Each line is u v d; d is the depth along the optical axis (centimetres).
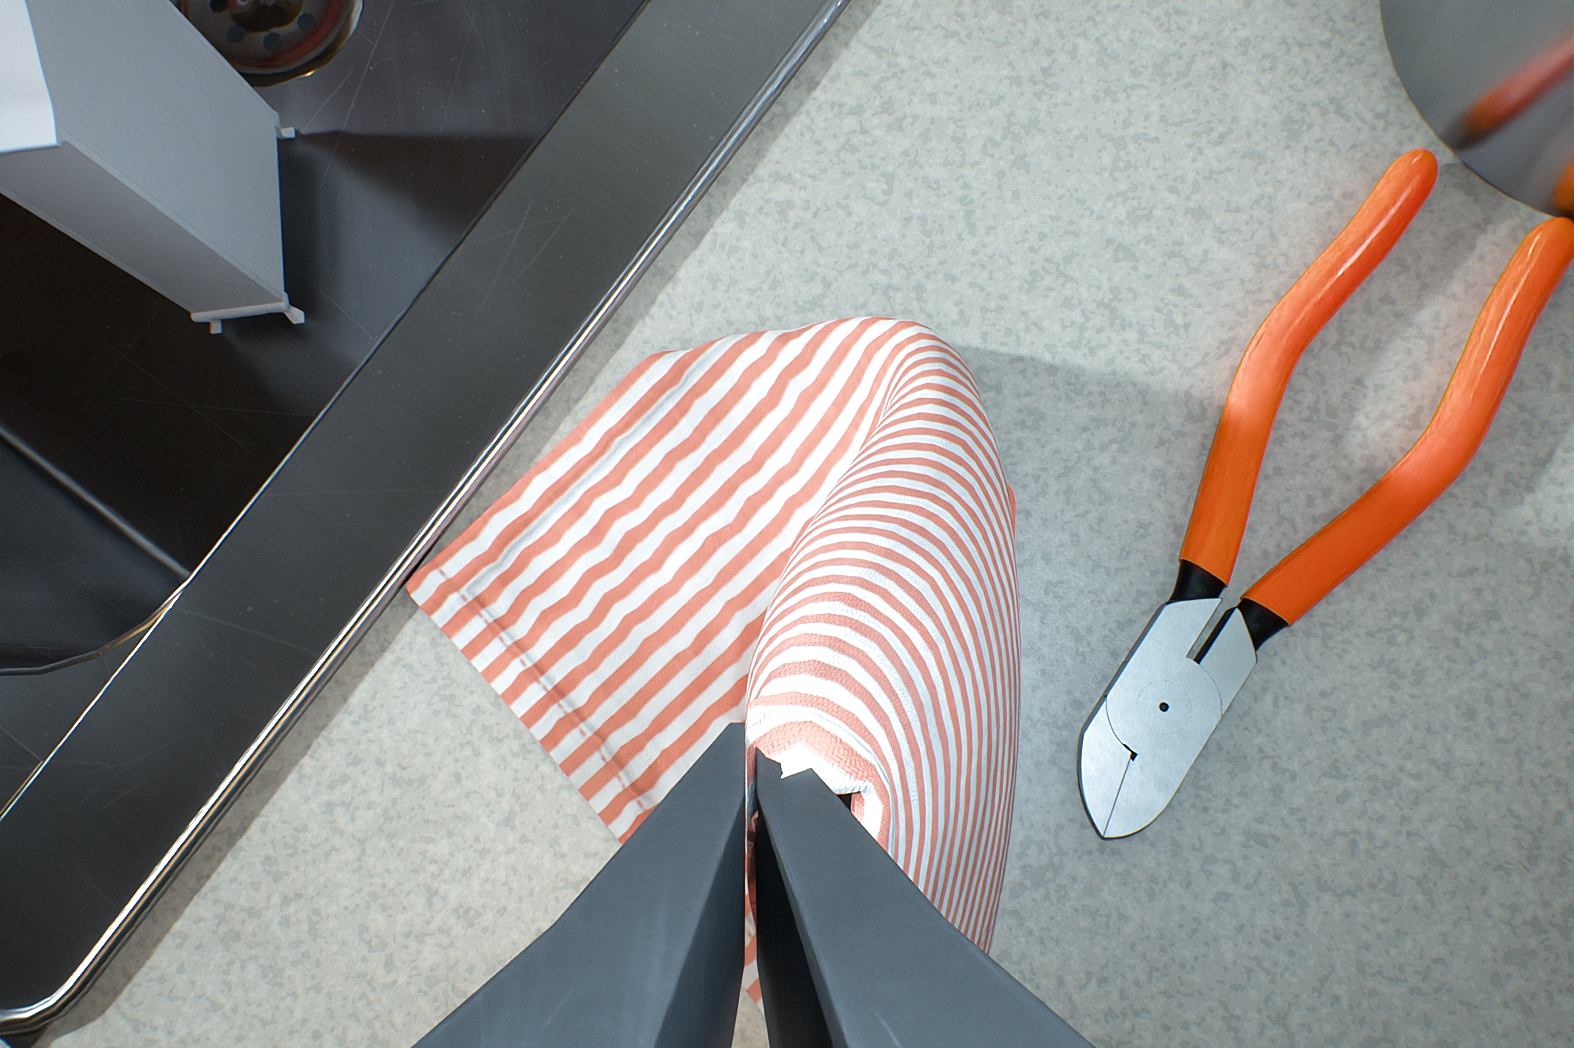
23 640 36.8
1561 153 28.9
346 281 53.7
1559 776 29.4
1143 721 29.2
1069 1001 29.3
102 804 31.4
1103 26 33.1
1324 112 32.3
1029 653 30.6
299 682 31.5
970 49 33.2
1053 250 32.2
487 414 32.3
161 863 30.8
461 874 30.7
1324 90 32.4
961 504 21.1
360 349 53.2
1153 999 29.2
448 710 31.3
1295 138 32.3
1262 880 29.4
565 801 30.8
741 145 33.0
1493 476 30.6
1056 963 29.4
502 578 31.7
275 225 51.8
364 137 54.8
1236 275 31.8
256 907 30.9
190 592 32.1
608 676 31.1
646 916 8.9
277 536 32.2
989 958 8.4
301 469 32.4
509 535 31.8
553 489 31.9
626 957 8.4
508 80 54.7
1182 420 31.3
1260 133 32.3
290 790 31.3
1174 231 32.1
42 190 40.7
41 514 48.2
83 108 39.1
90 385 53.7
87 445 53.3
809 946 8.6
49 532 46.9
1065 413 31.5
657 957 8.4
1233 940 29.3
